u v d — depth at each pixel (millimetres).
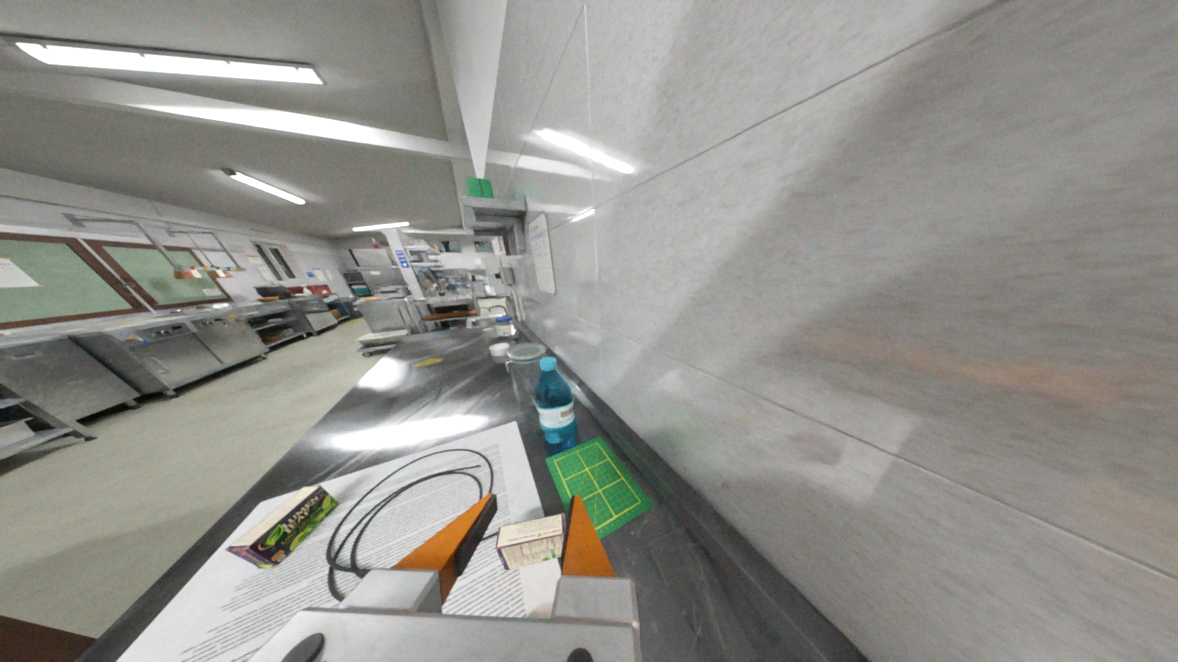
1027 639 124
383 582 68
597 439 503
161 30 1240
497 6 539
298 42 1420
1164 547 91
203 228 3327
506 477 420
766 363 208
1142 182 80
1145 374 86
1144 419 88
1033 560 117
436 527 342
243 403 1938
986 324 111
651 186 270
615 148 308
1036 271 98
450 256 7961
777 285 184
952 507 135
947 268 117
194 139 2018
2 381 1320
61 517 1041
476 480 412
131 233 2579
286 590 279
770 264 185
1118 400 91
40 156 1892
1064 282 94
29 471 1305
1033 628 122
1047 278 97
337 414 629
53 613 737
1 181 1914
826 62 133
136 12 1152
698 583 273
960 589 141
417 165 3212
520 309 1460
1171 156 76
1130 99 78
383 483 416
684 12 192
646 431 435
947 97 105
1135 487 93
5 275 1790
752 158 177
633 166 288
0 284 1761
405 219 5822
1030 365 105
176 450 1427
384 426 573
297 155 2502
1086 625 109
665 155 243
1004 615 129
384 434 544
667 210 259
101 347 1771
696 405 300
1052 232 94
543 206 606
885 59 117
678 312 285
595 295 474
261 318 3595
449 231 6839
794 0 138
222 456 1366
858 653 199
